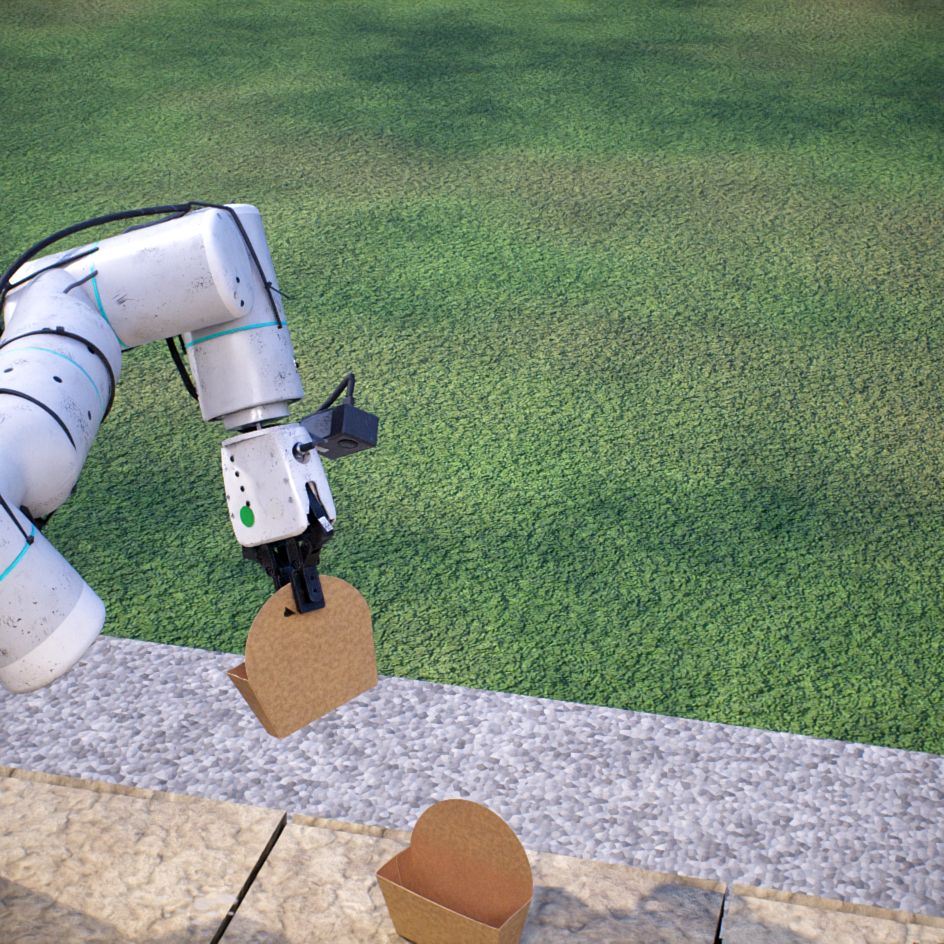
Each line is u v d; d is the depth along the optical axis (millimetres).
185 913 1887
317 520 1796
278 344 1810
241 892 1924
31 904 1899
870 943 1856
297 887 1925
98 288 1714
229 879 1935
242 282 1737
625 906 1903
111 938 1853
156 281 1705
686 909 1900
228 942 1848
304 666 1854
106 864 1956
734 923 1881
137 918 1879
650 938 1860
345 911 1892
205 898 1908
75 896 1910
